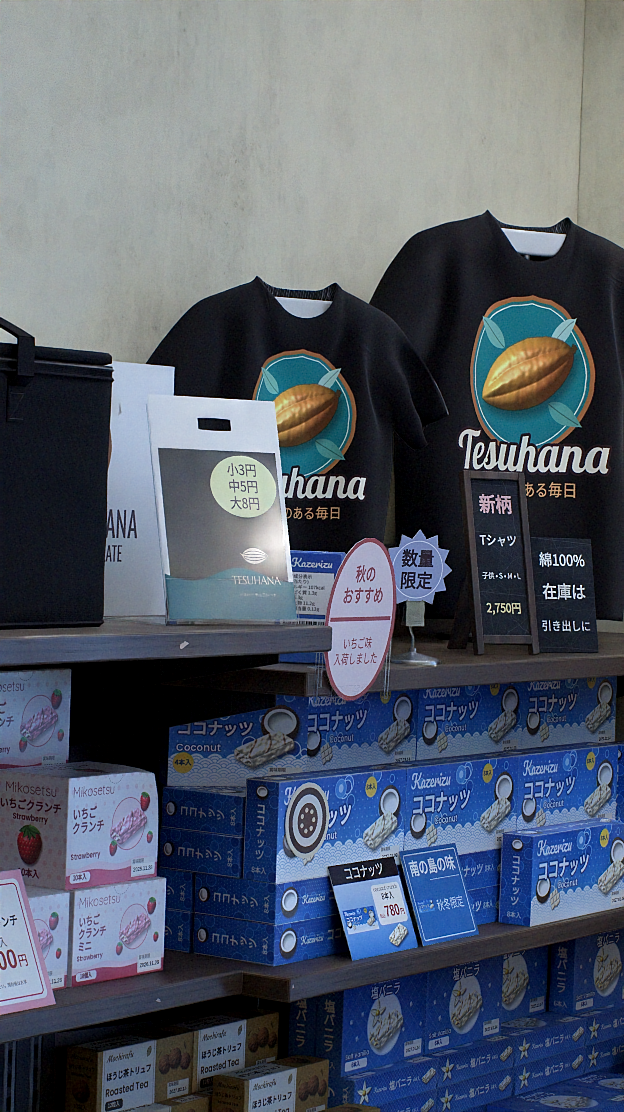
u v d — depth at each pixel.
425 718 3.245
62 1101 3.034
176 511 2.637
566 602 3.290
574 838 3.237
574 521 3.499
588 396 3.500
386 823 2.995
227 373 3.071
